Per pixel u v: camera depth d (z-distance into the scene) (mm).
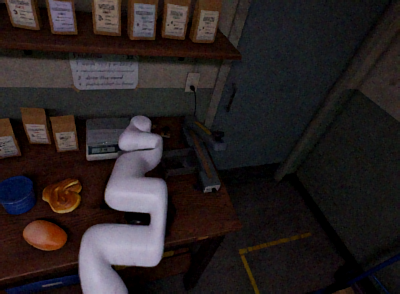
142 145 801
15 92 1145
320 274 1923
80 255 501
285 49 1460
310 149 2296
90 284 476
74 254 867
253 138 1975
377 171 1765
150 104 1415
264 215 2209
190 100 1480
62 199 953
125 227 556
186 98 1461
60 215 955
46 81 1152
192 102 1495
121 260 527
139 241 536
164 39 955
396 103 1627
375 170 1778
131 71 1237
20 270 805
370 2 1406
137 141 797
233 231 1074
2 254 828
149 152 724
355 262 1962
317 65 1625
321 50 1546
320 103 1914
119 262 529
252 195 2344
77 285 1406
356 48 1621
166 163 1187
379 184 1759
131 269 1517
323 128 2113
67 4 769
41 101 1212
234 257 1885
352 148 1930
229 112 1692
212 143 1039
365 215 1869
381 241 1774
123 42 869
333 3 1341
